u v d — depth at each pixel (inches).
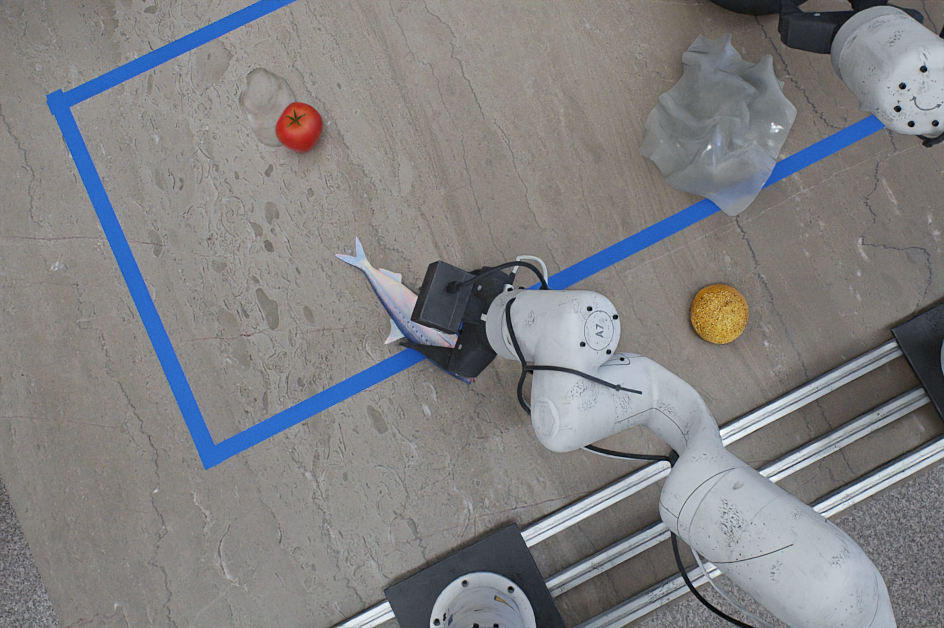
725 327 42.19
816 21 32.28
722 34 46.04
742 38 46.00
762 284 43.87
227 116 45.64
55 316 44.04
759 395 42.99
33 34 46.51
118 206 44.93
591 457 42.60
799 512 26.22
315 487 42.53
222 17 46.54
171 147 45.41
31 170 45.30
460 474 42.55
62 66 46.20
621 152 45.07
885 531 69.34
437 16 46.40
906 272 43.89
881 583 26.77
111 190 45.07
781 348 43.35
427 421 42.98
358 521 42.25
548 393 32.09
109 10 46.68
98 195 45.02
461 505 42.31
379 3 46.56
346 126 45.48
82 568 42.05
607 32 46.14
